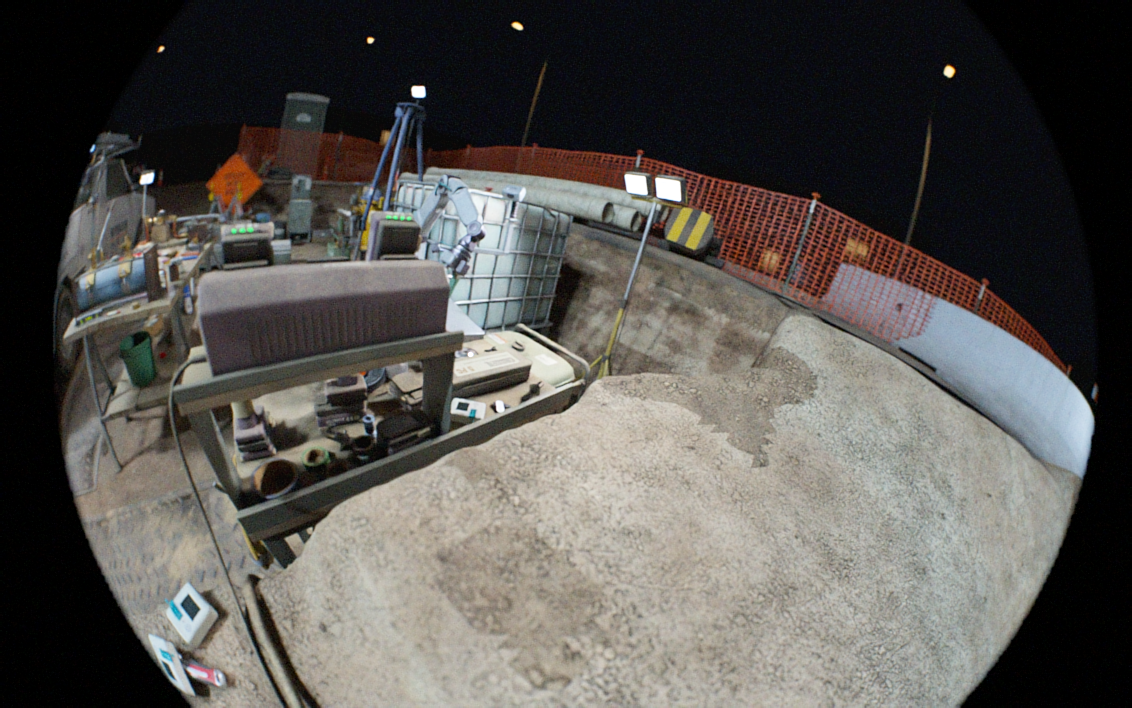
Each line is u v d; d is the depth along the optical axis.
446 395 0.581
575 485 0.461
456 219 1.622
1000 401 1.172
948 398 0.686
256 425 0.397
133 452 0.535
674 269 2.652
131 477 0.439
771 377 0.838
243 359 0.248
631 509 0.442
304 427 0.524
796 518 0.478
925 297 2.232
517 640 0.228
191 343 1.453
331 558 0.280
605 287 3.040
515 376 0.927
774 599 0.312
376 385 0.697
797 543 0.422
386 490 0.364
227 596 0.179
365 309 0.366
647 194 1.678
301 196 4.654
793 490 0.539
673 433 0.668
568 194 3.562
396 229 0.416
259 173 4.009
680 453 0.614
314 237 5.070
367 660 0.192
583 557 0.343
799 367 0.867
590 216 3.436
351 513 0.322
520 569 0.305
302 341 0.308
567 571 0.319
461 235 1.719
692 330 2.541
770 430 0.689
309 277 0.302
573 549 0.351
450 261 0.768
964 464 0.498
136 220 1.350
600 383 0.805
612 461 0.544
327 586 0.254
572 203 3.499
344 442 0.516
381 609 0.229
